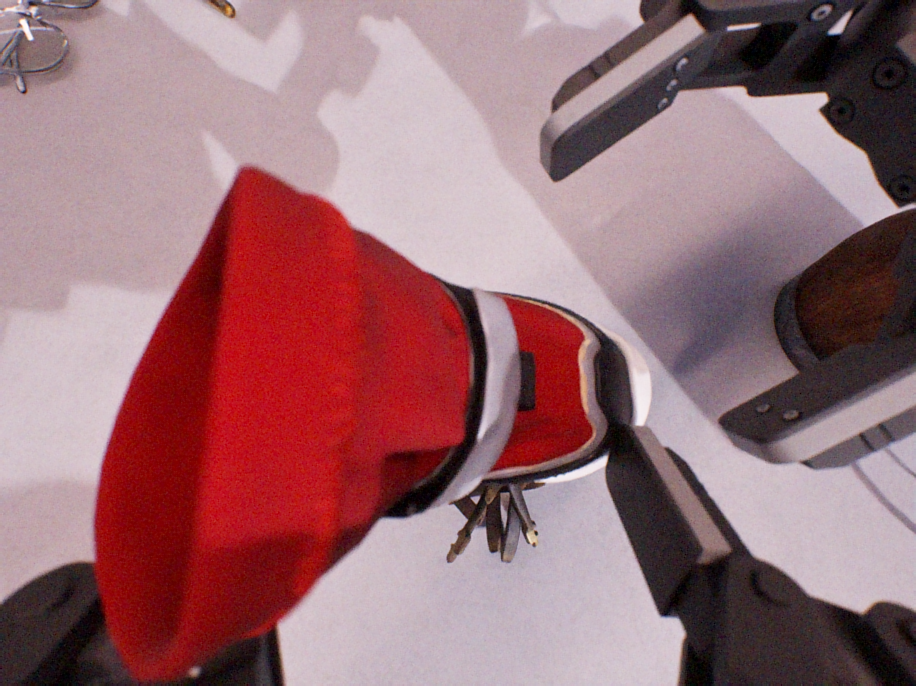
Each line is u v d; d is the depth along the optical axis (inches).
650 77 3.06
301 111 11.95
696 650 2.54
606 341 3.99
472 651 8.30
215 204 10.70
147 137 11.07
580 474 4.35
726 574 2.33
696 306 11.48
